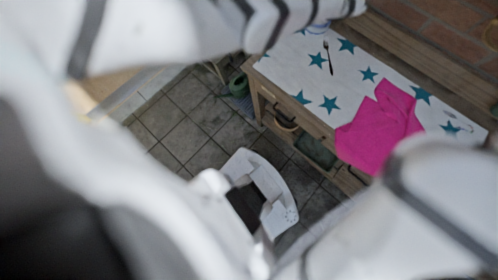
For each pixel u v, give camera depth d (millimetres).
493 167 123
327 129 691
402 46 750
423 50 707
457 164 131
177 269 92
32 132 59
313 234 159
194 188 296
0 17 89
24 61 76
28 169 55
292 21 318
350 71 769
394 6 700
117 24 153
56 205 75
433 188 139
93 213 86
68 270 65
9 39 83
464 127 697
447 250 139
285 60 783
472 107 724
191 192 174
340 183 1245
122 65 185
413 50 732
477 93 689
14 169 52
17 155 52
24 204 64
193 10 207
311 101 725
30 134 58
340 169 1273
